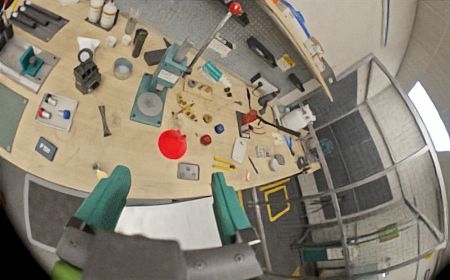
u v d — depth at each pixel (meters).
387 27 0.731
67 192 0.339
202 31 0.699
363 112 2.195
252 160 0.744
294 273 1.096
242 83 1.134
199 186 0.445
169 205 0.400
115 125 0.329
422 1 0.422
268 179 0.752
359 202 1.612
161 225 0.329
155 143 0.413
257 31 0.759
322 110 1.982
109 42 0.376
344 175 2.046
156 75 0.313
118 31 0.462
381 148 1.725
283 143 1.143
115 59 0.412
